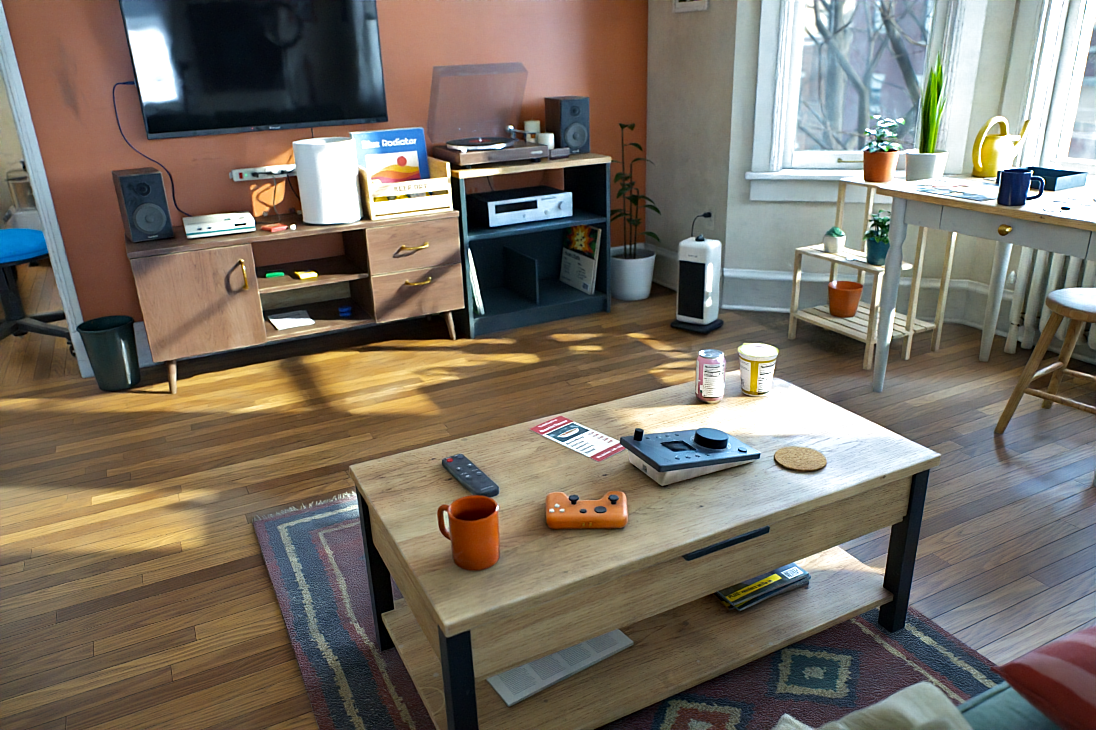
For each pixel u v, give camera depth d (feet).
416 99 12.042
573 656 5.239
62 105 10.114
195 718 5.342
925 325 10.764
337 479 8.258
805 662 5.595
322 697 5.450
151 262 9.788
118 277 11.009
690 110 12.796
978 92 10.887
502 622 4.186
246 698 5.492
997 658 5.594
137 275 9.764
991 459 8.170
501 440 5.730
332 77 11.199
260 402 10.153
